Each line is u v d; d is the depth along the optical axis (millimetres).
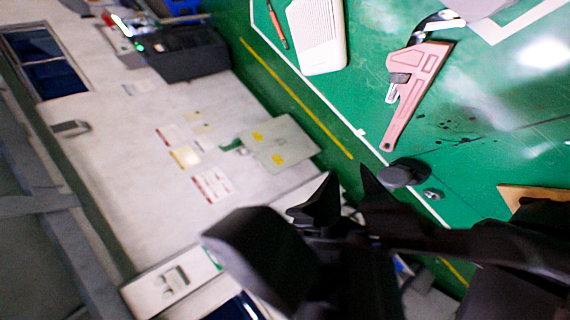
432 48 179
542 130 167
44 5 2598
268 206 68
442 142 253
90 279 1380
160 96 2463
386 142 342
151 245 1856
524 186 205
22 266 1422
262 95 2767
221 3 1894
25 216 1658
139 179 2050
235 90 2748
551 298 125
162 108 2407
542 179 191
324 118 1736
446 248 80
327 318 73
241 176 2299
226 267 72
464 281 1626
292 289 53
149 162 2136
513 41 148
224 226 66
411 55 197
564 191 178
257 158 1966
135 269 1763
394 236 90
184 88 2582
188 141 2320
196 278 1632
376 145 371
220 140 2414
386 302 75
